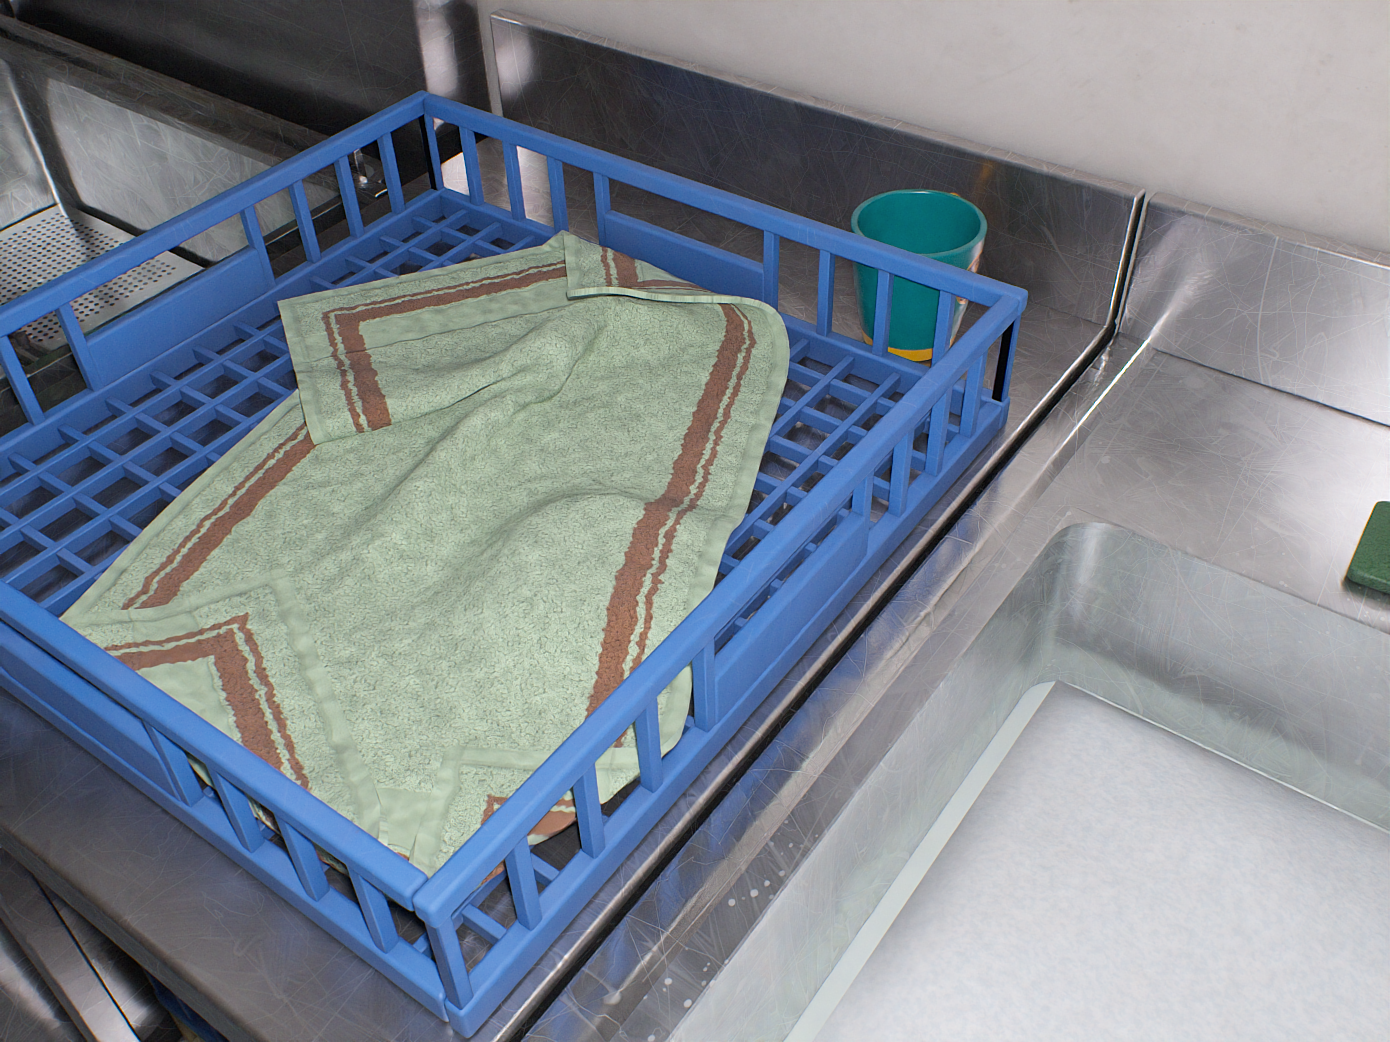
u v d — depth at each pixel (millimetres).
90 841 632
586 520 719
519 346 830
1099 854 738
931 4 884
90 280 825
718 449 803
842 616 725
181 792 611
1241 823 743
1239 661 782
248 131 1188
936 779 764
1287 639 753
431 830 596
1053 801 773
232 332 931
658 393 845
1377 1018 678
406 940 588
